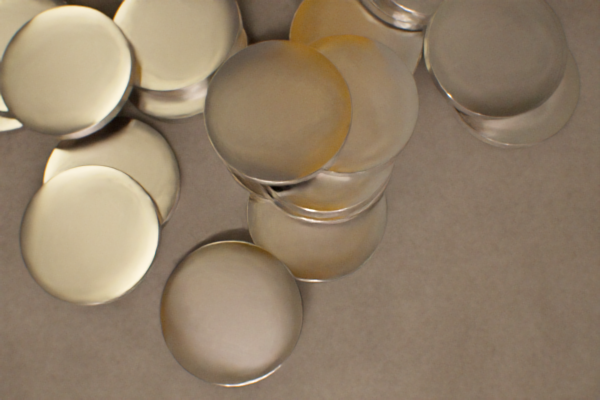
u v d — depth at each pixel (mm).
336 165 570
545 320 596
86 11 615
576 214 611
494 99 593
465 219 612
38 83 606
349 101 569
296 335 580
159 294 605
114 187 601
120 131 620
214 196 619
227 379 581
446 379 589
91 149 618
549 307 598
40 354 597
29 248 593
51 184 602
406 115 577
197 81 600
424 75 635
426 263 606
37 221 597
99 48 608
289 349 580
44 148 629
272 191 579
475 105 591
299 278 595
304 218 584
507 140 613
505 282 602
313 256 598
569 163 619
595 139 622
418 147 624
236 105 570
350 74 584
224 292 588
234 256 591
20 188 623
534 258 605
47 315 603
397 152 571
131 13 629
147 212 597
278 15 647
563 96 619
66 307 604
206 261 592
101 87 601
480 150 622
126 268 589
